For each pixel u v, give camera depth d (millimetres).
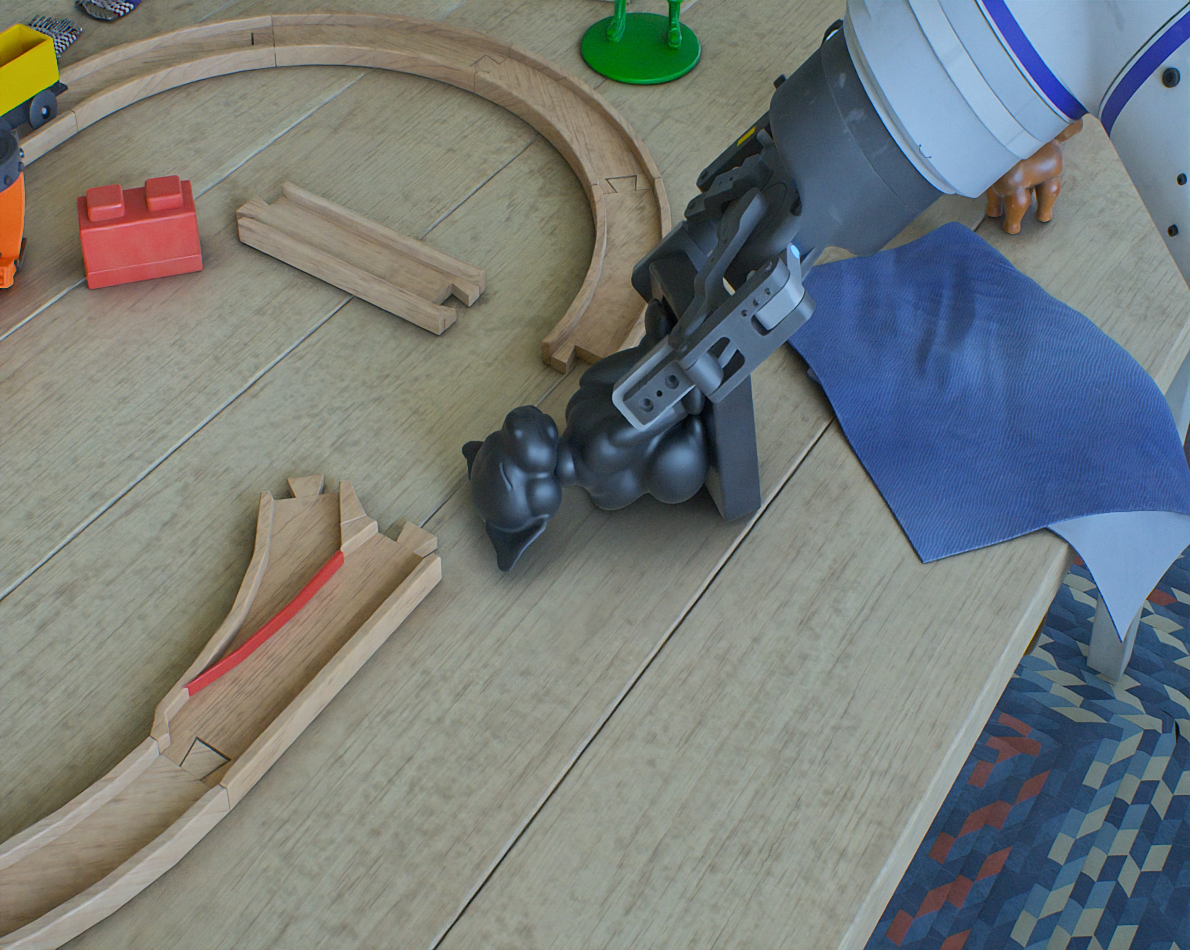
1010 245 980
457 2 1170
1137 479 844
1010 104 666
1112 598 813
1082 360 889
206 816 673
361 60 1102
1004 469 838
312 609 756
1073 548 806
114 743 709
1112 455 848
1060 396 873
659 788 699
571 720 723
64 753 704
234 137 1041
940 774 710
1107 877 1379
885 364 894
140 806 679
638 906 659
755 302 698
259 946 642
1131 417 867
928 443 851
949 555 798
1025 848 1397
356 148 1036
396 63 1098
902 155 694
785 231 716
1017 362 890
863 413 866
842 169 701
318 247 950
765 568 790
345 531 783
